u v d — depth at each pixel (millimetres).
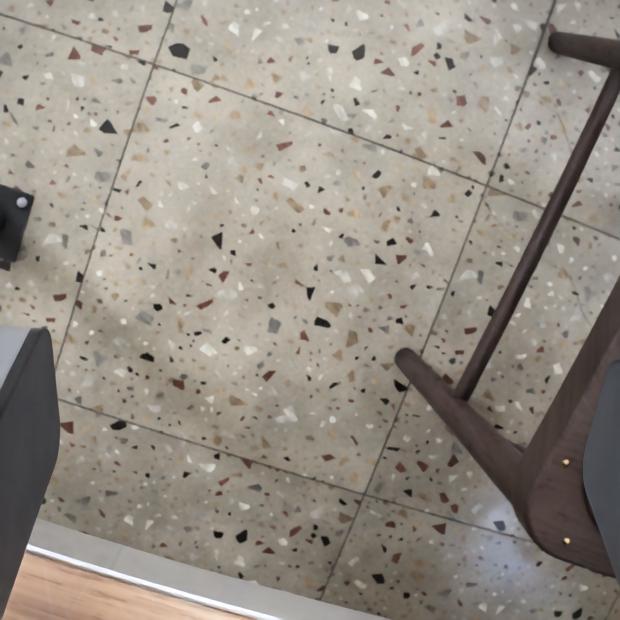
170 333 1027
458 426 798
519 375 1074
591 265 1051
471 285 1044
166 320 1024
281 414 1060
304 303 1033
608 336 600
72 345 1021
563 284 1053
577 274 1052
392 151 1002
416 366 975
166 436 1054
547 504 616
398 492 1095
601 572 634
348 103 987
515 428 1089
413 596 1130
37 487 115
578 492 616
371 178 1007
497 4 975
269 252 1016
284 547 1099
